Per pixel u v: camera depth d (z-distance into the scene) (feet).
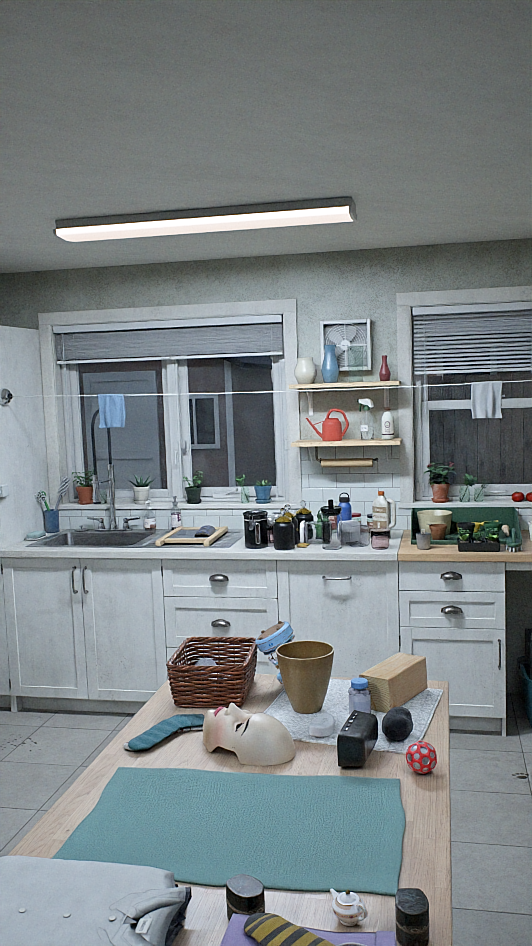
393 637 13.359
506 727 13.592
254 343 15.338
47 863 4.516
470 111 7.253
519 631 14.917
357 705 6.788
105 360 15.939
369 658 13.504
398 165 9.009
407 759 5.850
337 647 13.591
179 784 5.800
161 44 5.602
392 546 13.650
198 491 15.836
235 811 5.407
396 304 14.711
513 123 7.645
